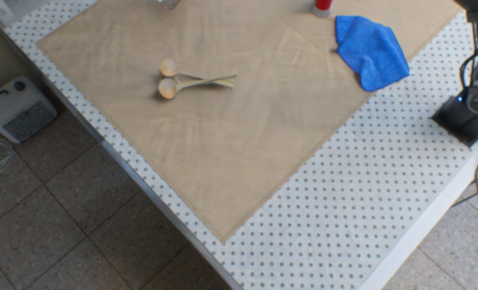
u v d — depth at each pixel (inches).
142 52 36.64
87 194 65.01
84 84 35.22
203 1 39.08
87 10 38.41
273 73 35.98
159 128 33.67
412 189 31.91
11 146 67.86
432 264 61.49
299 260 29.63
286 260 29.61
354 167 32.57
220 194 31.48
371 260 29.72
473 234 63.39
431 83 35.80
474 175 32.58
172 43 37.09
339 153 33.03
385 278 29.35
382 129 33.95
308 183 31.97
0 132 63.69
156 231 62.81
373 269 29.47
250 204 31.19
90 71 35.75
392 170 32.52
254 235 30.29
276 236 30.29
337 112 34.50
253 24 38.08
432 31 38.00
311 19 38.40
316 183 31.98
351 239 30.29
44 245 61.80
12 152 67.22
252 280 29.03
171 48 36.87
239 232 30.36
